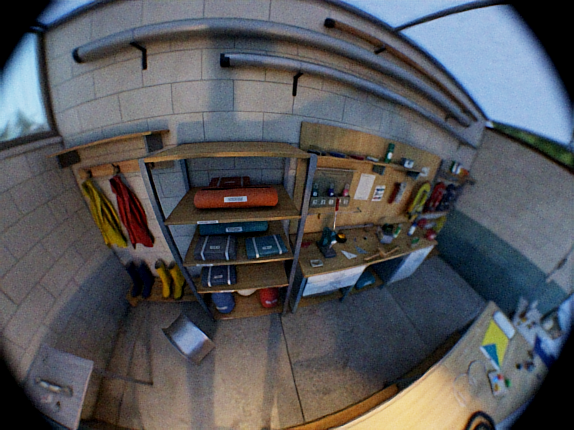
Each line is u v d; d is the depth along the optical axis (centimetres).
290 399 91.3
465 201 200.8
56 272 58.9
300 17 65.0
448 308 154.3
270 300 151.3
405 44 77.7
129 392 66.6
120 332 109.9
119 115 74.0
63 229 70.5
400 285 201.5
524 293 83.8
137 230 111.3
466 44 43.2
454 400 33.4
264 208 94.4
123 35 40.1
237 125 102.0
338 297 175.0
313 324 157.1
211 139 103.2
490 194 152.6
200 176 116.2
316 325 156.1
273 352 128.8
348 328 151.5
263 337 141.8
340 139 120.3
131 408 56.0
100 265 108.5
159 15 46.0
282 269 141.6
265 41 72.7
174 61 67.4
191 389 87.5
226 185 103.0
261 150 69.9
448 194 196.1
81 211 90.5
